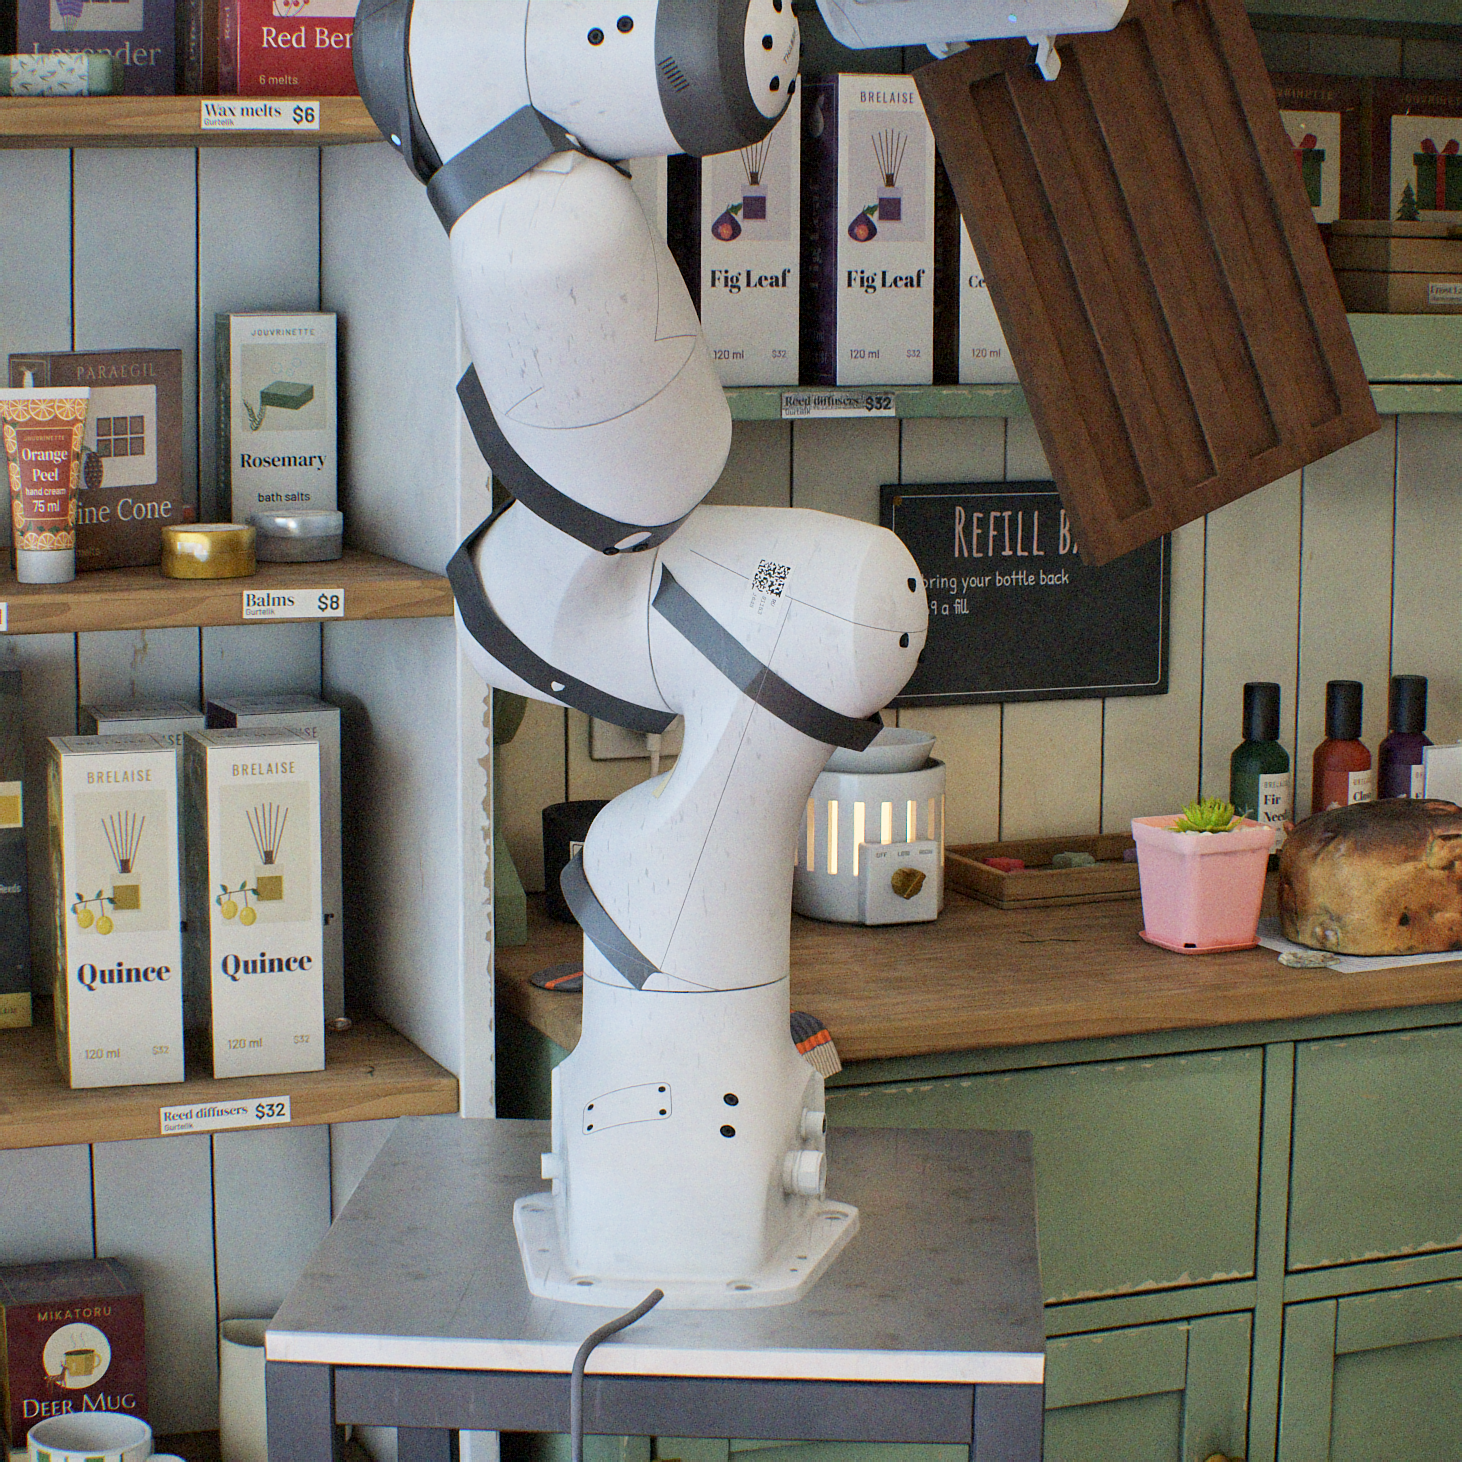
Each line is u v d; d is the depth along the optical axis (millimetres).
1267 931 2435
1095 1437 2296
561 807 2498
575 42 1575
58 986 2205
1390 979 2299
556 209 1586
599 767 2570
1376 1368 2375
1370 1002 2295
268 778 2186
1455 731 2848
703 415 1679
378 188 2293
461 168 1609
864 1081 2185
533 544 1744
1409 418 2789
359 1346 1674
